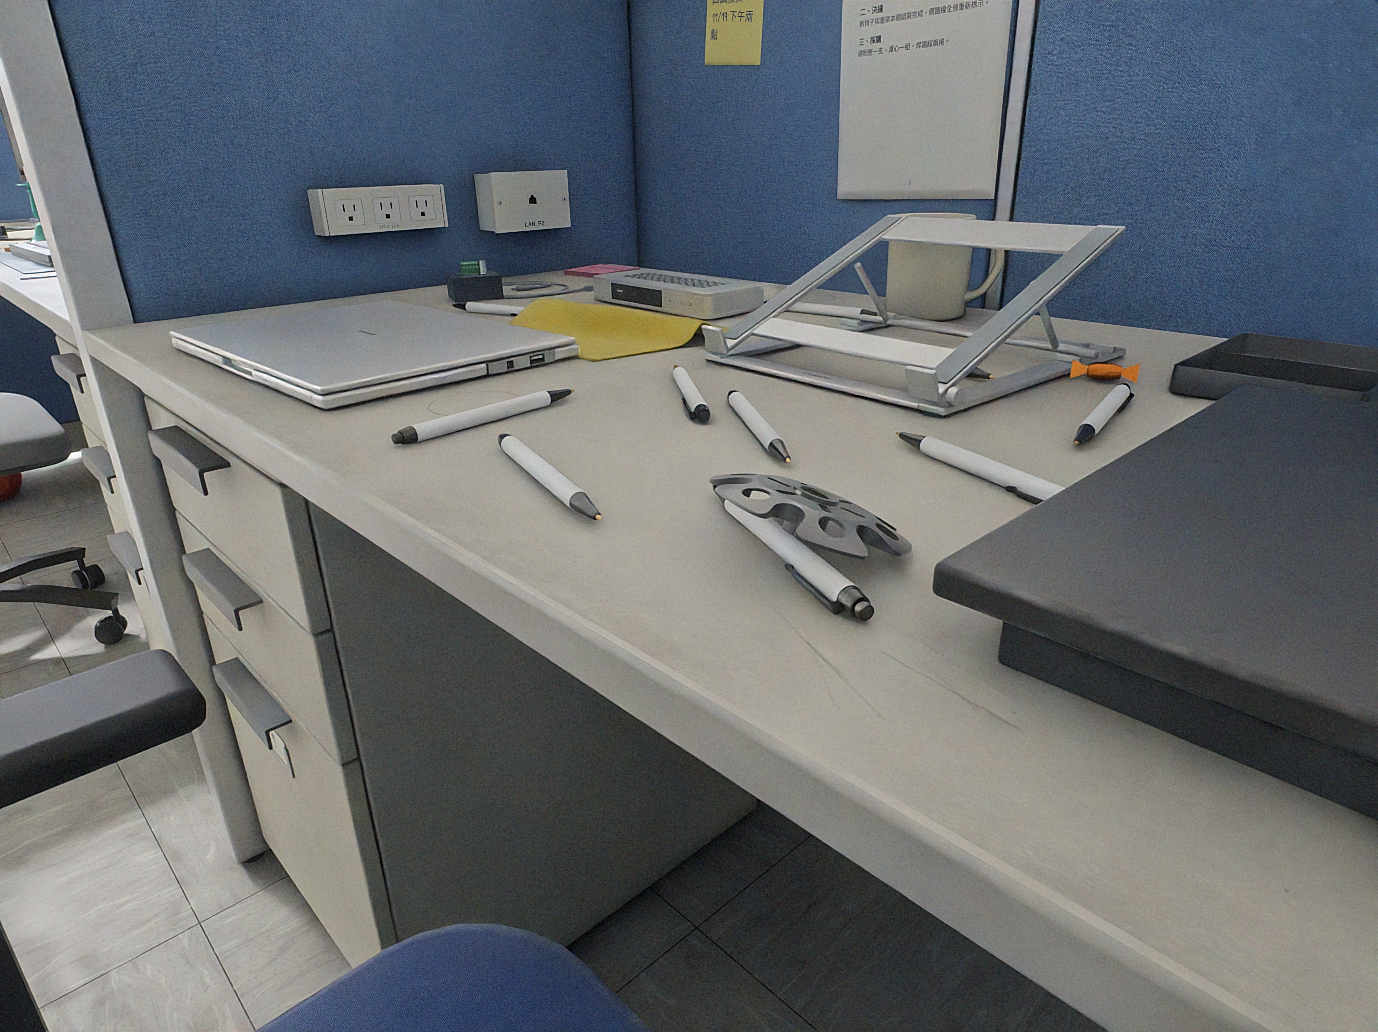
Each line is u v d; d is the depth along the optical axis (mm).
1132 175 825
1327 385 584
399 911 849
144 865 1195
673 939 1067
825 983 1007
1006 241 682
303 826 948
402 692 781
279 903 1130
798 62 1058
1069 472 453
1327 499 329
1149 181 816
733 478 367
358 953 926
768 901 1118
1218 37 747
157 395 713
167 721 425
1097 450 485
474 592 371
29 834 1255
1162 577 273
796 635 307
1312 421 419
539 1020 480
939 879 217
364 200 1017
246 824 1165
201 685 1072
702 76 1173
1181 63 771
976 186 938
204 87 906
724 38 1127
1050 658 273
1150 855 210
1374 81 682
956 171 949
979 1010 972
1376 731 206
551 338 713
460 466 480
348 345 702
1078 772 238
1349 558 282
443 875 875
